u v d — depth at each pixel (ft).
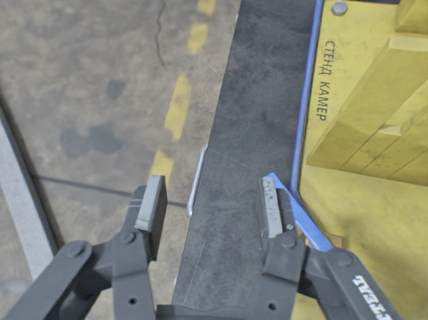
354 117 1.002
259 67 1.549
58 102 4.849
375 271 1.189
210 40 5.273
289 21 1.645
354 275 0.416
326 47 1.546
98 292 0.484
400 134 1.044
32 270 3.769
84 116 4.768
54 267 0.433
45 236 3.905
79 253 0.444
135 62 5.117
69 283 0.415
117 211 4.259
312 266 0.445
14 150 4.351
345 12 1.617
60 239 4.135
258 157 1.382
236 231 1.268
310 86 1.484
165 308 0.393
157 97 4.891
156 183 0.556
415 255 1.210
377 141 1.092
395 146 1.099
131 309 0.369
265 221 0.487
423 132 1.009
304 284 0.453
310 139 1.376
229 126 1.436
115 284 0.392
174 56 5.161
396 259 1.204
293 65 1.552
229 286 1.197
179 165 4.493
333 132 1.092
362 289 0.403
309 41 1.600
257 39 1.607
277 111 1.463
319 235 1.091
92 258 0.453
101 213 4.250
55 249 3.985
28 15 5.412
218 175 1.352
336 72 1.496
